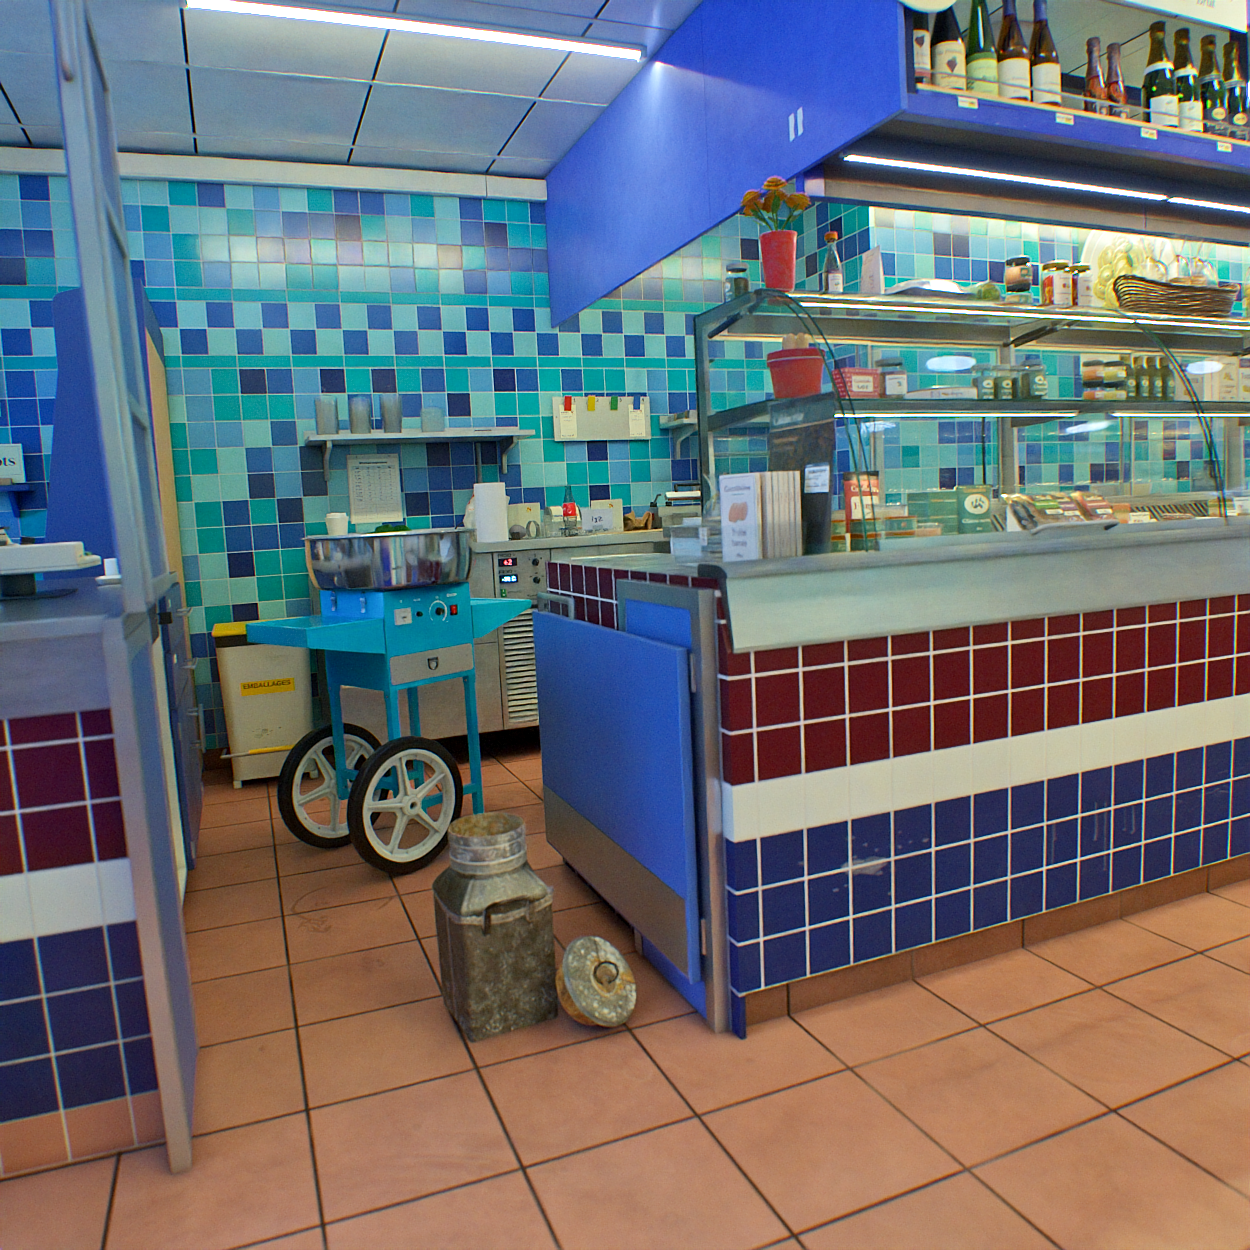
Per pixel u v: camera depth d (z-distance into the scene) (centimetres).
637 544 400.7
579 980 180.8
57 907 145.6
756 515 195.2
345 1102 163.5
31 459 365.5
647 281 453.5
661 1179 140.7
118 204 162.9
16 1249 129.7
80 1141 149.5
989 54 219.6
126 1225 134.5
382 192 404.8
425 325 417.2
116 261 151.9
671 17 291.6
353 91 330.9
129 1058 151.3
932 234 433.9
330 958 219.7
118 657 137.1
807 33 234.3
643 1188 139.0
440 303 418.7
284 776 280.5
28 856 143.6
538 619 254.3
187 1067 161.2
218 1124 158.3
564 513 394.6
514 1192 139.4
